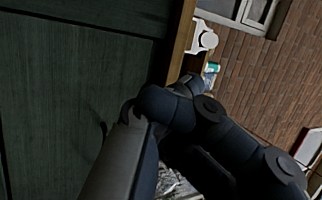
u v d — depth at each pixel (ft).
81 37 0.978
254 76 4.648
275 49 4.571
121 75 1.172
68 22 0.971
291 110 6.405
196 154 0.275
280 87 5.431
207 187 0.261
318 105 7.320
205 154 0.281
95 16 0.966
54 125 1.114
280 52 4.702
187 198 6.360
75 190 1.396
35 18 0.858
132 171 0.169
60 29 0.920
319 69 6.069
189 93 0.321
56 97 1.051
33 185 1.220
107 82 1.150
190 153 0.274
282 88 5.518
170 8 1.129
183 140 0.285
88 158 1.326
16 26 0.838
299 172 0.211
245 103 4.958
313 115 7.524
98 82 1.124
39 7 0.846
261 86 4.960
